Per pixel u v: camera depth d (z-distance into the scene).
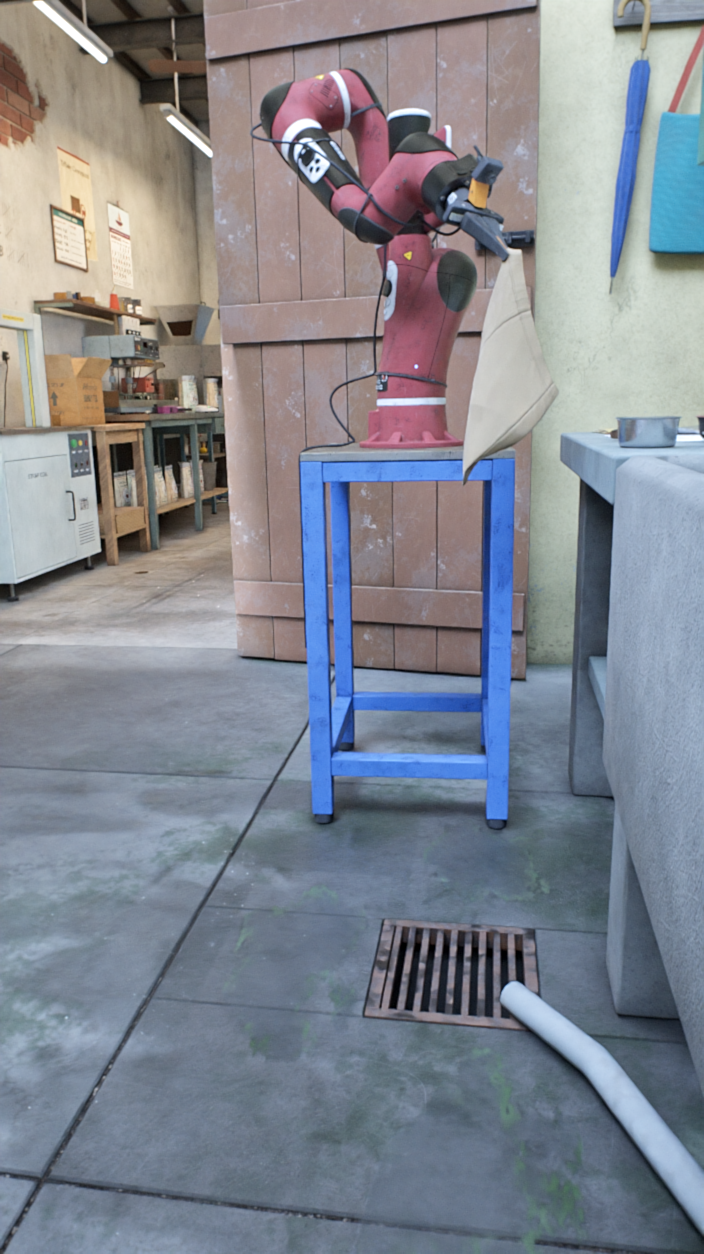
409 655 2.725
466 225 1.365
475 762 1.690
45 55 5.164
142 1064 1.116
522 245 2.332
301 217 2.523
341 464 1.583
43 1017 1.207
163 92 6.532
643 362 2.547
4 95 4.760
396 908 1.455
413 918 1.426
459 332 2.444
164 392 6.540
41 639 3.248
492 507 1.570
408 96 2.353
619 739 0.929
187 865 1.608
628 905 1.141
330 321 2.551
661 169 2.384
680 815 0.628
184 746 2.181
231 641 3.160
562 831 1.704
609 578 1.735
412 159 1.447
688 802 0.604
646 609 0.781
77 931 1.408
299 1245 0.865
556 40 2.386
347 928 1.402
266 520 2.778
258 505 2.775
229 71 2.492
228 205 2.584
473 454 1.381
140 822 1.781
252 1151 0.980
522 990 1.177
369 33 2.342
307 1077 1.089
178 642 3.163
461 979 1.432
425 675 2.715
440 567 2.628
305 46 2.410
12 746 2.205
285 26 2.401
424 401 1.685
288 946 1.359
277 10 2.398
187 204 7.618
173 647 3.103
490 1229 0.879
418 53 2.319
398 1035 1.159
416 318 1.652
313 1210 0.907
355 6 2.331
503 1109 1.029
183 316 6.806
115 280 6.188
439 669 2.704
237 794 1.902
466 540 2.583
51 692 2.627
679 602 0.644
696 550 0.593
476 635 2.640
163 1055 1.132
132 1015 1.208
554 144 2.448
